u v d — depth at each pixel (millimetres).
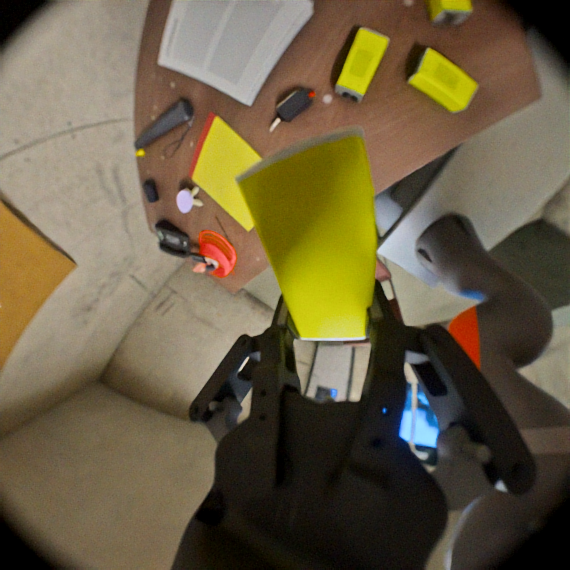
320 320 69
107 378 751
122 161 252
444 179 171
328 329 72
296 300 65
